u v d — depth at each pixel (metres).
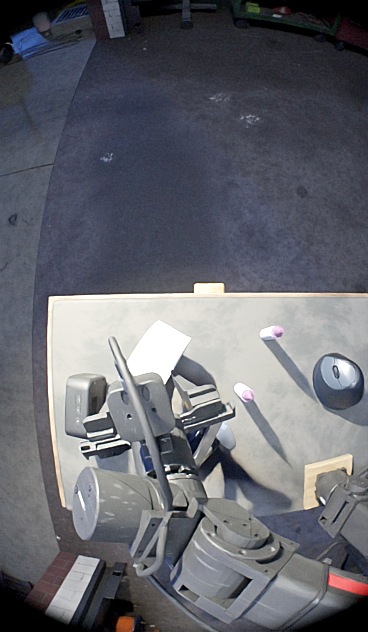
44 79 1.427
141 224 1.268
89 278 1.241
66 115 1.365
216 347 0.461
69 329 0.465
